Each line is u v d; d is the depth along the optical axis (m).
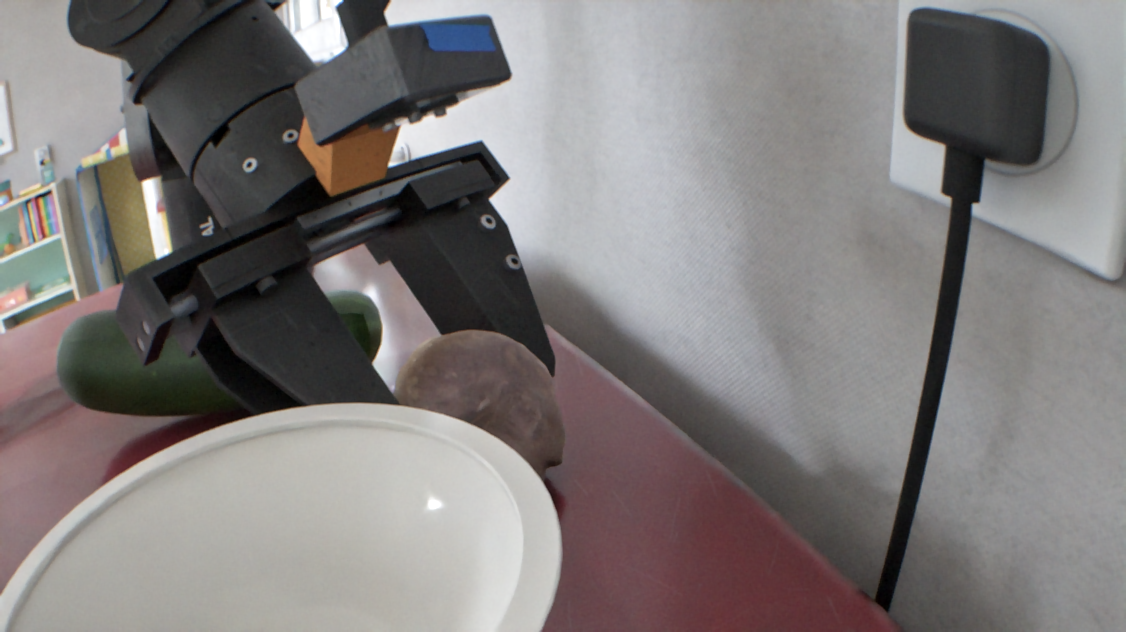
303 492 0.193
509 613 0.138
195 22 0.177
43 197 2.644
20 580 0.153
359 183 0.213
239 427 0.193
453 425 0.184
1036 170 0.156
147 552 0.180
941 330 0.195
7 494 0.282
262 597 0.197
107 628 0.166
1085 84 0.127
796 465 0.323
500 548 0.161
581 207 0.409
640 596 0.219
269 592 0.197
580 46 0.339
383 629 0.194
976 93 0.139
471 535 0.170
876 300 0.245
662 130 0.313
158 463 0.184
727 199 0.295
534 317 0.264
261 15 0.194
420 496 0.184
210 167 0.204
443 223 0.247
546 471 0.265
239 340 0.199
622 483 0.259
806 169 0.247
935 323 0.196
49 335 0.441
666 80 0.293
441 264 0.249
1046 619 0.223
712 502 0.250
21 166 2.630
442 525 0.178
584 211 0.408
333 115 0.174
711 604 0.216
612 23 0.306
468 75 0.171
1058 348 0.184
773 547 0.233
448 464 0.181
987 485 0.230
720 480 0.259
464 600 0.163
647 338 0.399
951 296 0.187
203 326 0.202
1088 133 0.135
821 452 0.305
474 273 0.252
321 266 0.461
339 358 0.217
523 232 0.493
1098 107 0.128
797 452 0.320
